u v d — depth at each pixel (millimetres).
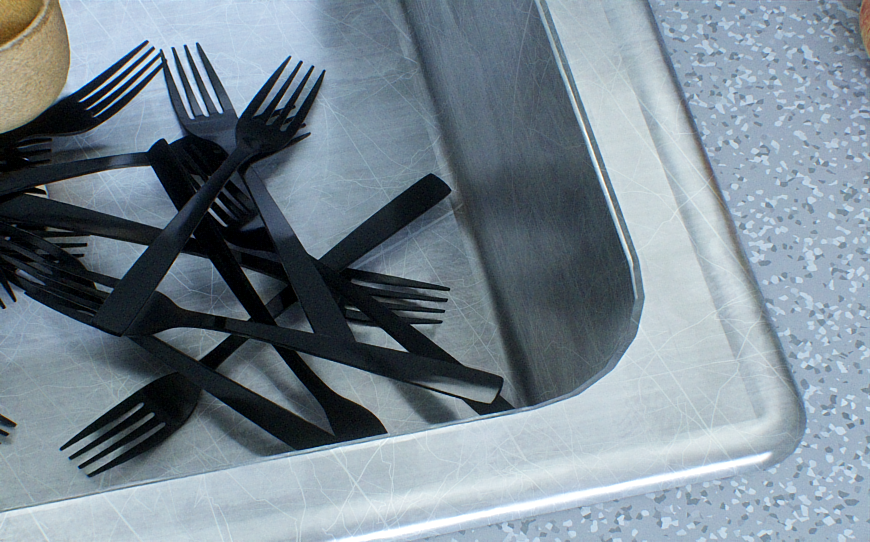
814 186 726
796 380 689
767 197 723
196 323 832
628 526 661
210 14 950
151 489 656
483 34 834
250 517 653
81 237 891
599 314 750
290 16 952
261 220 894
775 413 679
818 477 673
